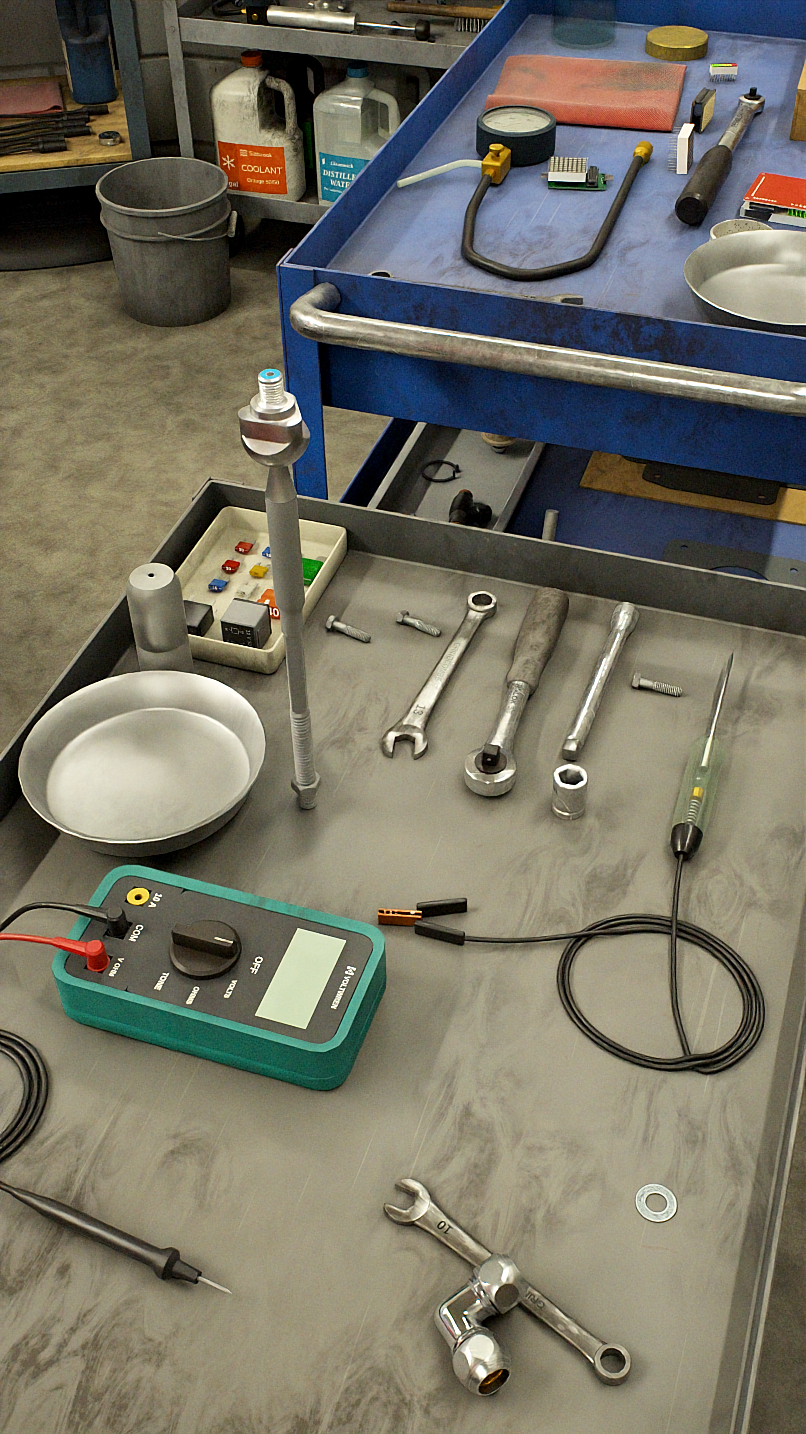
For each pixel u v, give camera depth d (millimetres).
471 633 1030
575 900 861
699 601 1040
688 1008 805
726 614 1040
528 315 1068
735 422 1104
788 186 1254
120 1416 651
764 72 1488
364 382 1185
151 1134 753
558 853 888
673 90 1443
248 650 998
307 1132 752
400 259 1198
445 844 894
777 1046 786
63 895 869
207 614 1031
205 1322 681
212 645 1006
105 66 3200
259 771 885
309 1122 756
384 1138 749
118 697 952
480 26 2931
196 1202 725
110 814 898
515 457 1466
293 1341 674
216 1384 660
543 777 935
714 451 1125
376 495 1374
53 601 2389
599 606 1059
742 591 1022
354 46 2825
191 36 2915
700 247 1118
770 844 891
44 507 2582
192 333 3027
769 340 1022
